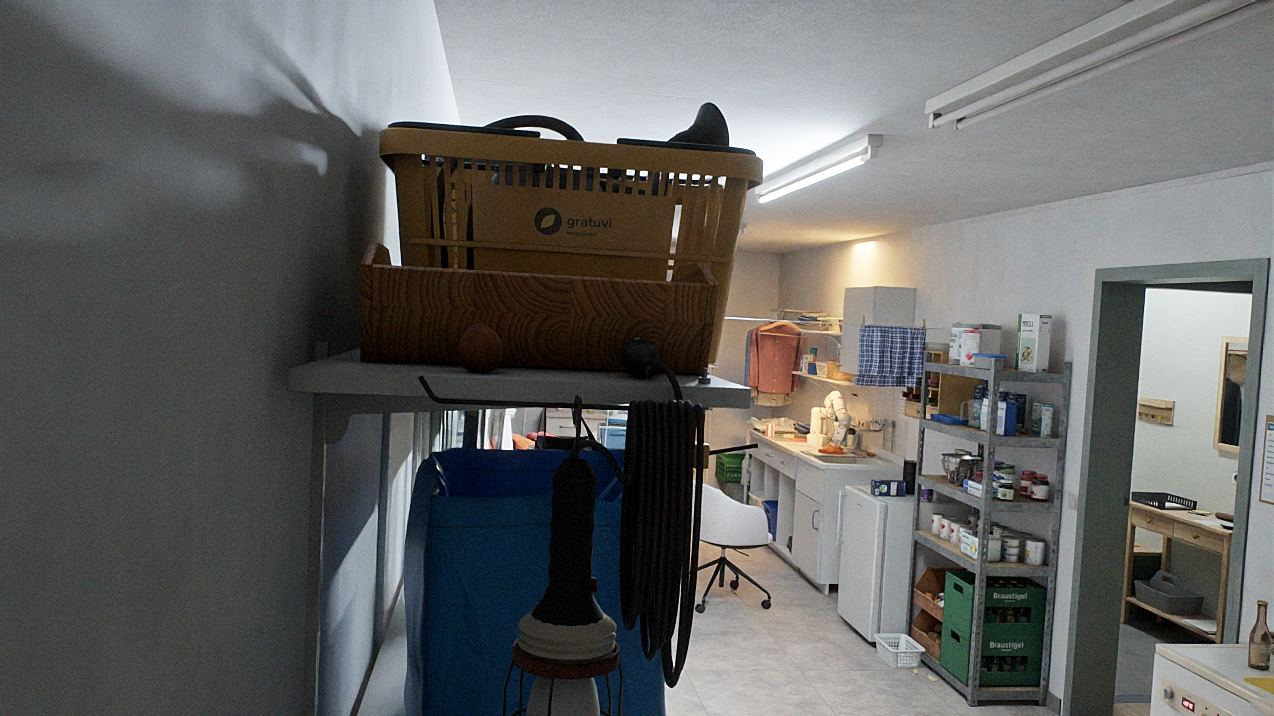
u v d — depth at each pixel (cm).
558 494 75.7
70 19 40.5
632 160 116.5
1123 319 459.9
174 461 56.3
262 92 72.5
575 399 77.5
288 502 88.4
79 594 44.0
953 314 608.3
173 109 53.4
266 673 82.6
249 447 73.4
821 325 823.7
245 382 71.4
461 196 116.0
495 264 117.8
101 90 43.9
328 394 99.2
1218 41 221.9
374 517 154.3
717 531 614.4
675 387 82.0
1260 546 357.8
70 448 42.4
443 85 268.8
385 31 141.0
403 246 117.0
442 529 104.3
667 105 320.0
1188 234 402.8
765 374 885.8
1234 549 368.7
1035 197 489.1
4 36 35.3
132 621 50.7
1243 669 301.2
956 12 211.2
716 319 122.9
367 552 147.5
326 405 98.9
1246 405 366.0
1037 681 491.3
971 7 207.5
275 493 82.9
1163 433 653.5
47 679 41.1
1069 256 486.6
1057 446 480.8
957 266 605.8
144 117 49.2
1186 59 237.3
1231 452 592.5
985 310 568.4
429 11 213.3
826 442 751.4
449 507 104.5
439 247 116.5
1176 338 645.1
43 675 40.7
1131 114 298.2
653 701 109.0
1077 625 465.4
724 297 123.0
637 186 118.6
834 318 769.6
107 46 44.3
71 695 43.6
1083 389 470.1
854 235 747.2
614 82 291.9
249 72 68.6
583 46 254.0
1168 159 368.5
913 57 248.1
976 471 509.1
